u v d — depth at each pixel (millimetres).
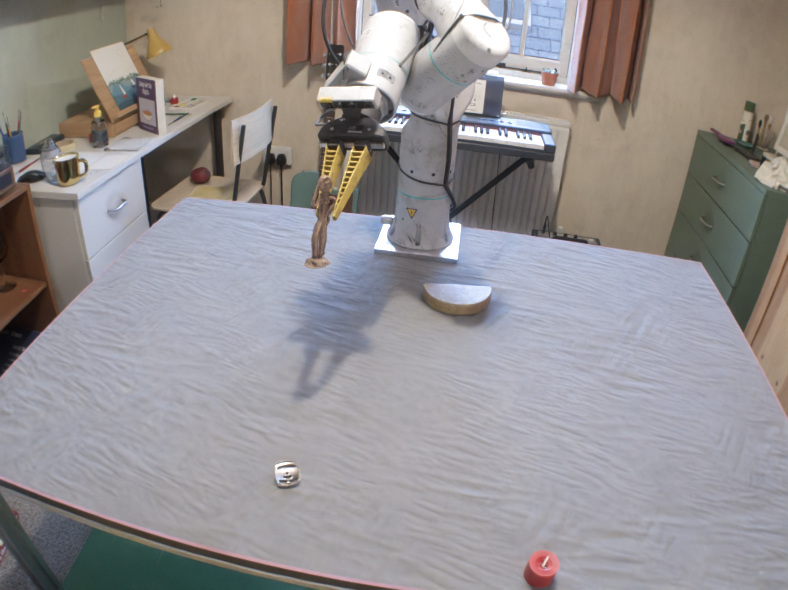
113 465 715
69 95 2129
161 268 1171
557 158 2427
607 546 663
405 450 796
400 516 698
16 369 852
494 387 924
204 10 2354
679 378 966
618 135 2420
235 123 1890
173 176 2848
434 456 790
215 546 631
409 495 728
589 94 2310
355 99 772
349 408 861
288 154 2663
